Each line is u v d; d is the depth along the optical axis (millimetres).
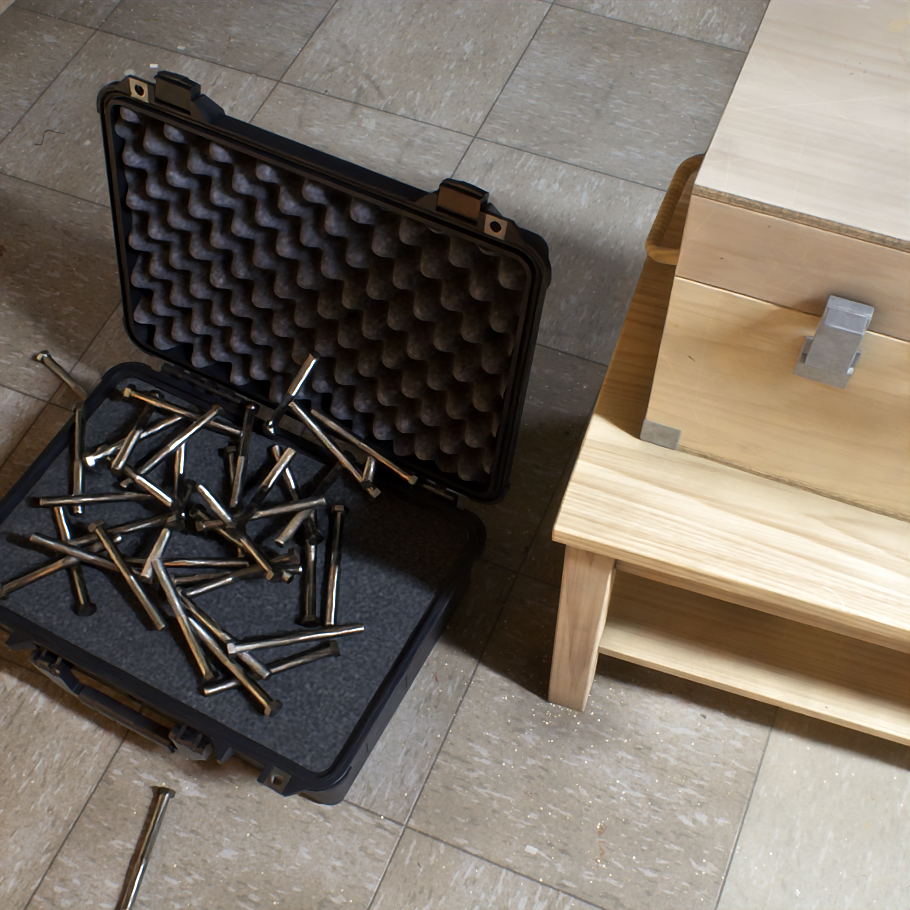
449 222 1044
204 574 1210
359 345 1196
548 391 1477
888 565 907
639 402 986
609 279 1564
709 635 1164
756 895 1172
